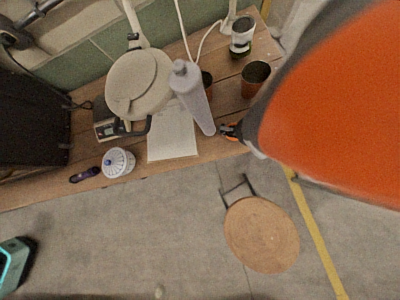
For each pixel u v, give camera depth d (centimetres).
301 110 6.9
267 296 93.3
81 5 39.8
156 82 23.6
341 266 86.3
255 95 40.4
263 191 108.0
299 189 101.5
